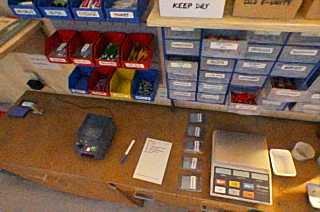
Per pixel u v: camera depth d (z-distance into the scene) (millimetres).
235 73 705
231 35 570
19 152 956
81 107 1128
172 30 584
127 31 743
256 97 715
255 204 745
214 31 590
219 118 1020
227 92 740
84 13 561
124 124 1030
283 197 756
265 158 779
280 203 737
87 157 917
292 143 902
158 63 850
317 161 841
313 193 750
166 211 1548
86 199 1642
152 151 912
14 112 1113
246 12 456
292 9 428
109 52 759
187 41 634
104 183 917
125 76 947
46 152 947
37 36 793
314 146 886
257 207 738
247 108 644
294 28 436
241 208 823
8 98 1407
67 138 993
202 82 767
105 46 775
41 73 1077
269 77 682
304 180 793
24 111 1114
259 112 1000
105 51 748
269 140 920
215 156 799
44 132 1026
